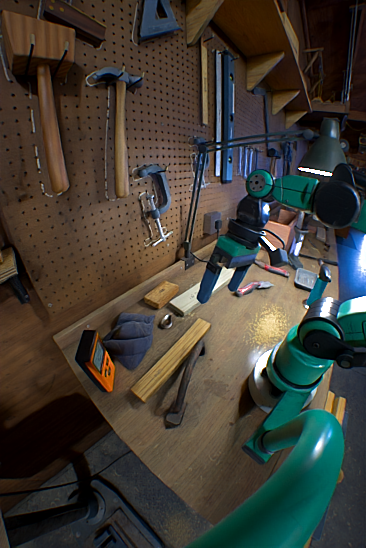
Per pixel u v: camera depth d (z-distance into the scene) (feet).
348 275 7.170
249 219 0.745
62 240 1.204
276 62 1.634
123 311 1.792
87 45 0.663
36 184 0.913
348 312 0.564
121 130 1.075
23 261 1.014
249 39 1.374
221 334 1.532
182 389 0.985
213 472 0.664
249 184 0.704
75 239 1.285
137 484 1.955
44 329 1.348
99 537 1.087
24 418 1.297
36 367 1.348
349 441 2.058
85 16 0.503
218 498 0.543
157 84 1.188
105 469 2.115
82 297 1.503
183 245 2.395
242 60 1.786
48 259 1.161
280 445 0.421
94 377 0.939
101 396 1.051
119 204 1.477
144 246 1.884
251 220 0.743
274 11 0.859
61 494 1.596
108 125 1.097
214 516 0.469
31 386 1.330
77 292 1.448
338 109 3.188
